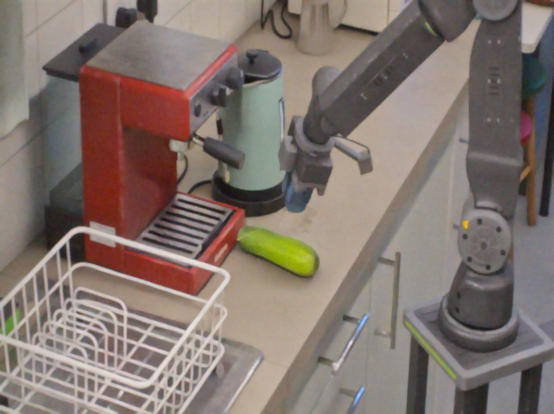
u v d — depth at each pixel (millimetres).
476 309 2116
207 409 2003
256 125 2418
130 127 2178
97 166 2229
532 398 2185
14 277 2278
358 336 2391
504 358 2118
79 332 1970
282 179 2495
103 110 2187
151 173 2318
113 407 2011
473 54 2004
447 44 3133
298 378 2240
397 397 2934
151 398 1986
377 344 2699
